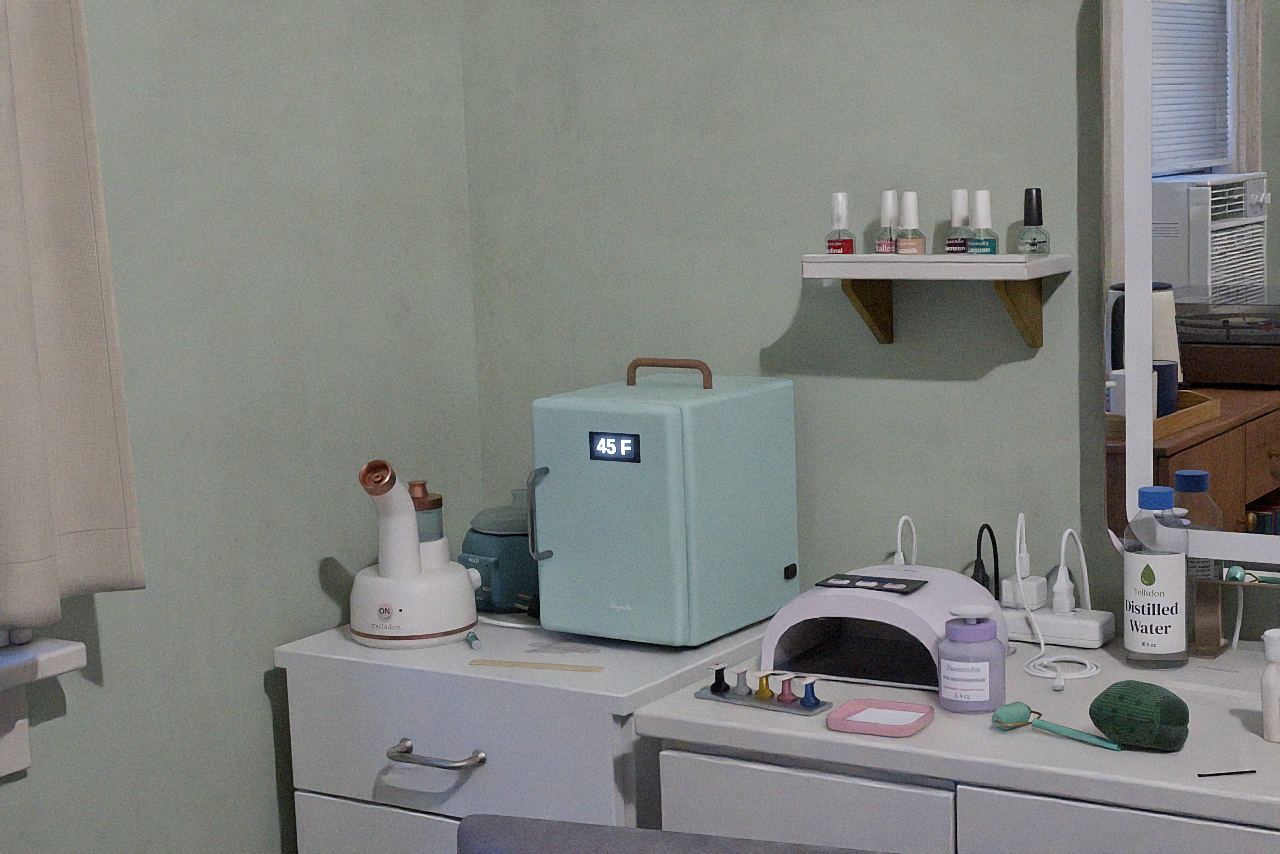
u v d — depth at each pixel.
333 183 2.452
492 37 2.608
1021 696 2.034
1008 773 1.833
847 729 1.934
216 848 2.343
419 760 2.199
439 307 2.625
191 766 2.305
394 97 2.535
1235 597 2.199
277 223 2.378
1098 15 2.191
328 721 2.314
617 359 2.575
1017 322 2.230
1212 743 1.861
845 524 2.436
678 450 2.194
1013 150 2.262
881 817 1.908
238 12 2.312
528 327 2.640
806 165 2.399
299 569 2.434
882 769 1.901
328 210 2.447
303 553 2.439
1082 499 2.275
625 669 2.192
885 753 1.897
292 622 2.428
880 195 2.354
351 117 2.473
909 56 2.312
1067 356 2.262
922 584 2.109
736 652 2.272
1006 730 1.924
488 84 2.622
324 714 2.315
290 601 2.424
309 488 2.442
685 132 2.478
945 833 1.875
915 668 2.127
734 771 1.987
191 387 2.279
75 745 2.166
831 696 2.060
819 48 2.369
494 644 2.319
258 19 2.338
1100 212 2.220
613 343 2.575
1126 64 2.115
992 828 1.849
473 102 2.638
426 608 2.304
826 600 2.101
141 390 2.219
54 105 1.963
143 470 2.226
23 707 2.085
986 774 1.845
